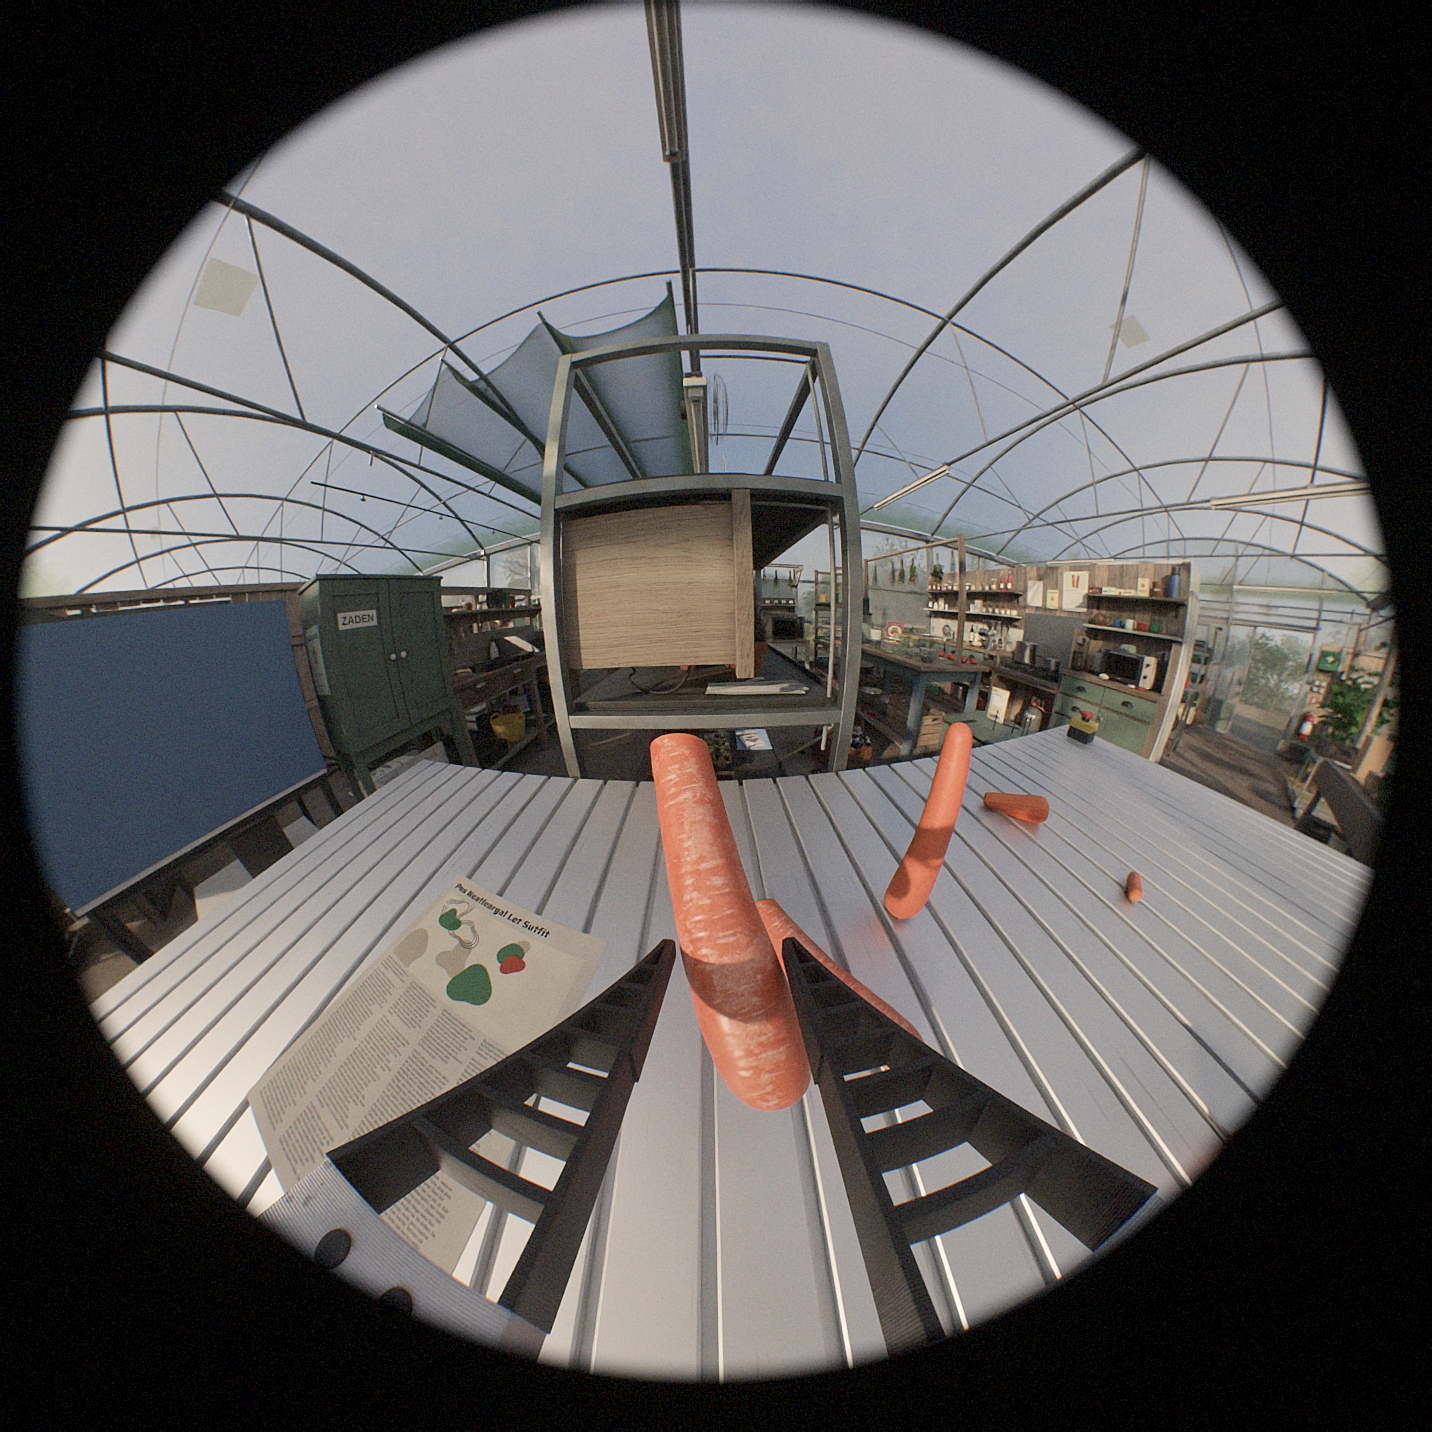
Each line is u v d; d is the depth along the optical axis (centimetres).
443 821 29.3
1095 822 15.7
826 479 41.9
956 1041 5.7
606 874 27.5
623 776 208.4
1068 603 141.1
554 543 43.6
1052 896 11.6
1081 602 125.2
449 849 24.7
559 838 31.0
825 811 37.0
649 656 51.5
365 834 21.2
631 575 47.7
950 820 15.9
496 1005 9.9
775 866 27.3
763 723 51.3
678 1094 6.5
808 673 76.8
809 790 40.9
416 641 99.9
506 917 18.4
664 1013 12.3
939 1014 8.1
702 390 43.8
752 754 121.0
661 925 20.5
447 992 9.2
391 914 13.1
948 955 12.3
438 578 108.9
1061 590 147.1
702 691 64.4
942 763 17.1
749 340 30.5
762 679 72.0
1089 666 123.9
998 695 127.4
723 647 50.8
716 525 45.1
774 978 6.6
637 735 282.4
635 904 22.8
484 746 187.3
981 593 270.9
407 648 94.2
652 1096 6.2
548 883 23.9
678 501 52.2
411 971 9.2
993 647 234.8
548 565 44.2
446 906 17.0
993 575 244.1
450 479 132.6
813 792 42.1
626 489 40.8
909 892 16.8
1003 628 241.1
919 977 11.6
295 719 38.9
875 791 38.2
